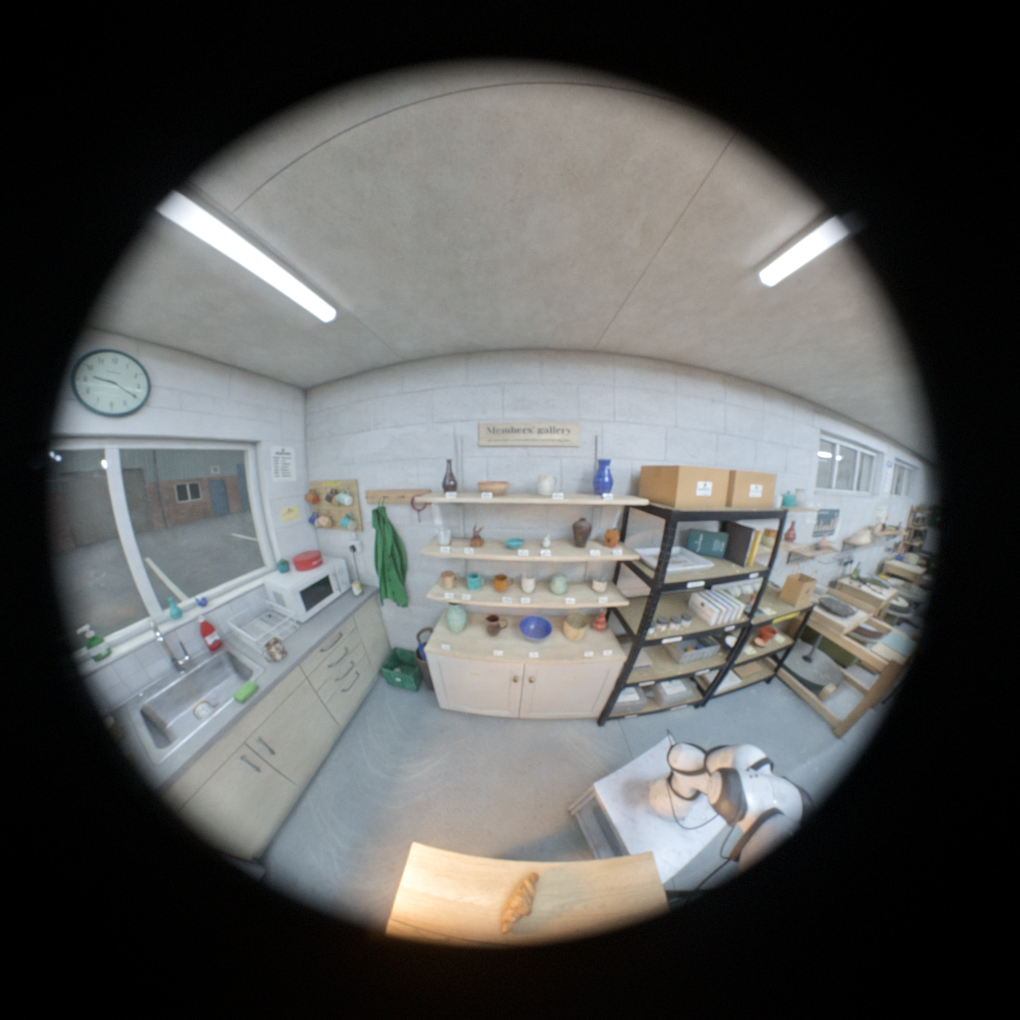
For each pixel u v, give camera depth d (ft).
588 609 4.076
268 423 3.136
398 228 1.022
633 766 1.467
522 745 2.950
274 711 1.617
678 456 3.292
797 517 2.974
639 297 1.719
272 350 2.200
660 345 2.574
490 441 3.648
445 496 3.293
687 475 2.292
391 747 2.720
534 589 3.730
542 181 0.687
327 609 3.502
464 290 1.898
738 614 2.440
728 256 0.810
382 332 2.531
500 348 3.283
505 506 3.874
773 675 2.471
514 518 3.896
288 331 1.937
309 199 0.556
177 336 1.025
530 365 3.351
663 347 2.606
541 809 1.743
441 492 3.897
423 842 1.203
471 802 1.892
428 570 4.324
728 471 2.220
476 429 3.681
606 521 3.698
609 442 3.437
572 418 3.447
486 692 3.368
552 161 0.536
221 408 2.144
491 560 4.115
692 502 2.351
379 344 2.834
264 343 1.976
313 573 3.447
